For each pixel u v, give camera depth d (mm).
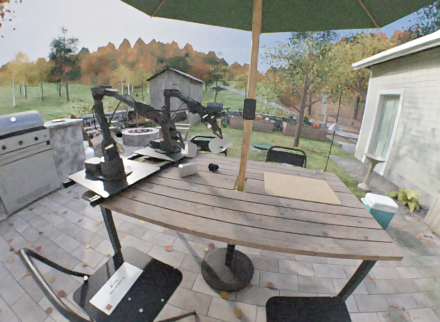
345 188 942
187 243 1439
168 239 1461
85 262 1072
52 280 850
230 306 927
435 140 1840
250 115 786
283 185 940
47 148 1719
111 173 814
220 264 1172
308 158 4166
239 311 890
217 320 836
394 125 2979
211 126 1068
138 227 1558
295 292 1004
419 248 1181
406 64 2410
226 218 653
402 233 1449
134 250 780
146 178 920
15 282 722
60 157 1935
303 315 506
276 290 1031
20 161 1376
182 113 749
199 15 1252
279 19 1224
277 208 731
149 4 1046
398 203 2114
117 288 570
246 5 1144
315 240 540
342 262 1211
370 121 4001
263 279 1123
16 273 784
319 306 531
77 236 1303
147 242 1396
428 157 1993
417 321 574
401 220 1686
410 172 2430
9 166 1252
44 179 1709
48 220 1396
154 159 1212
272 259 1303
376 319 696
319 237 553
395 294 817
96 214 1640
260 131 7474
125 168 914
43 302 692
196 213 671
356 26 920
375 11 703
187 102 1068
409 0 445
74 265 1025
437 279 793
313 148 5312
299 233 580
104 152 781
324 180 1044
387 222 1519
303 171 1176
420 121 2193
